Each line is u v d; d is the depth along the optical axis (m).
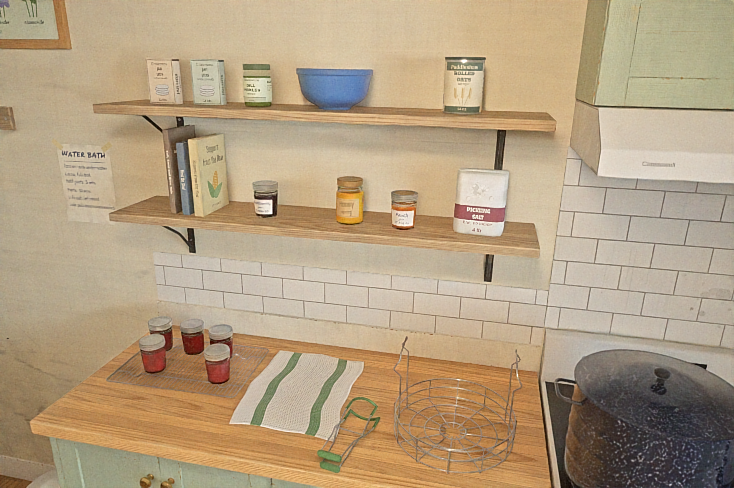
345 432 1.431
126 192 1.885
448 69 1.368
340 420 1.414
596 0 1.257
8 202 2.014
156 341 1.641
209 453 1.346
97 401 1.544
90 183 1.903
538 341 1.708
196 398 1.565
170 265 1.932
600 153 1.071
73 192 1.931
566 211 1.560
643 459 1.071
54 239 2.020
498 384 1.659
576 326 1.662
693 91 1.121
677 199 1.483
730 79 1.099
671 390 1.150
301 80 1.428
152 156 1.817
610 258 1.574
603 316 1.633
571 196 1.544
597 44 1.193
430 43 1.508
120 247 1.964
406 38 1.518
